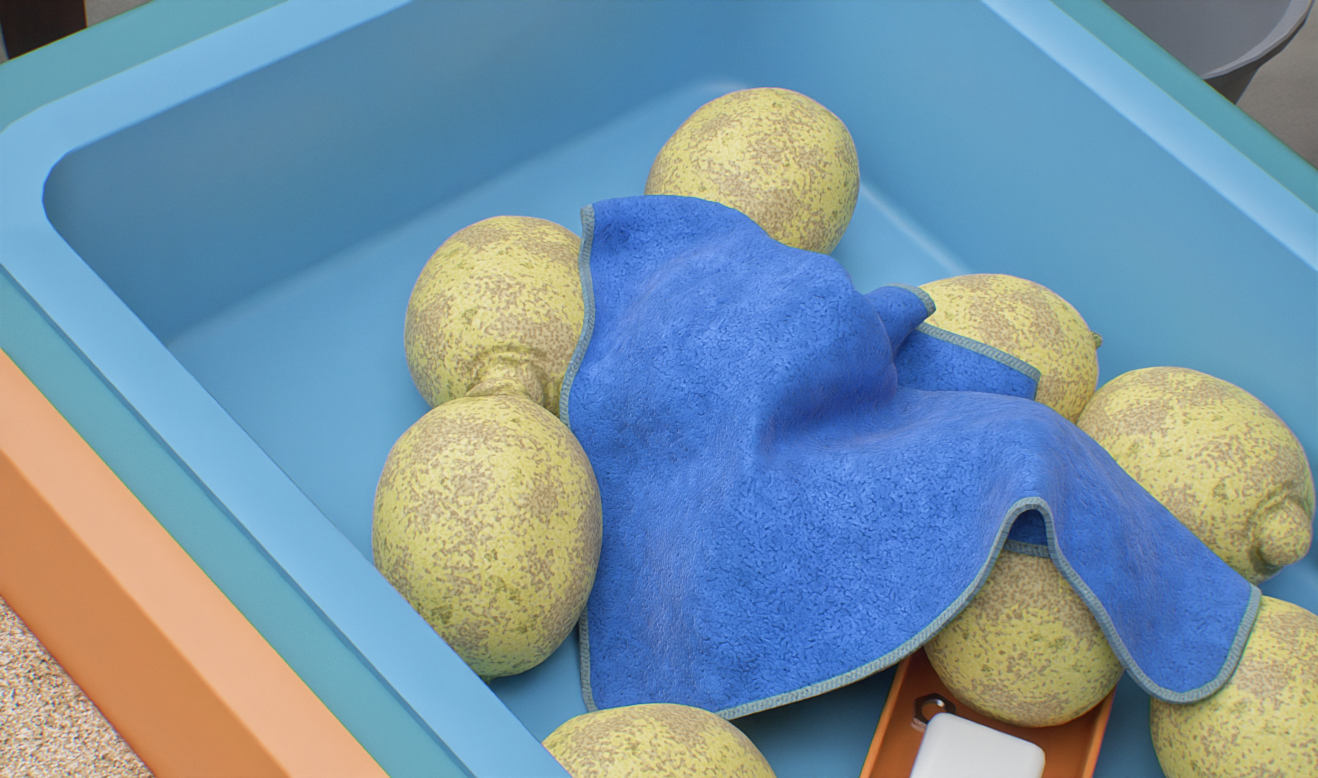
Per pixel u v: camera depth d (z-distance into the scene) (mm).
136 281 967
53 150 896
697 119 1035
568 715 927
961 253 1089
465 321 946
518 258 959
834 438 925
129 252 953
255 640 785
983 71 1035
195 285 992
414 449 901
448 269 963
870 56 1079
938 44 1047
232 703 770
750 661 892
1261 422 963
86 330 849
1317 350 969
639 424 933
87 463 816
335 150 997
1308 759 884
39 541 822
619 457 944
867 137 1102
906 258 1093
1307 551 1016
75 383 840
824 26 1092
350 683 785
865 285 1079
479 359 945
